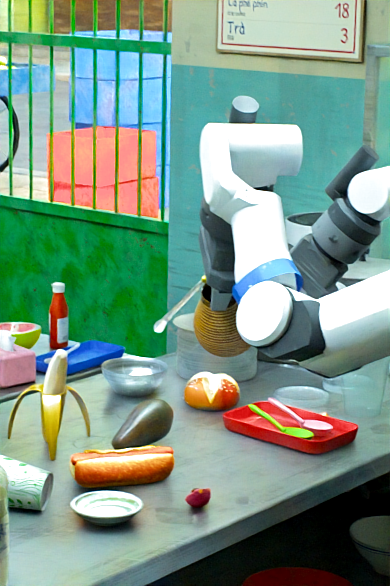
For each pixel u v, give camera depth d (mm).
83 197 8172
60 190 8276
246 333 1741
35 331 4144
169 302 5004
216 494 2111
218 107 4735
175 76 4825
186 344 2654
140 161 5123
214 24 4690
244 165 1879
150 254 5167
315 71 4480
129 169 8290
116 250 5266
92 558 1880
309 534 2954
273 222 1829
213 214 1941
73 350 4175
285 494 2116
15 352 3875
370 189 2264
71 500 2077
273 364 2784
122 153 8215
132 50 5042
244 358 2652
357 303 1671
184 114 4828
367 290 1668
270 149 1877
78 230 5367
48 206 5420
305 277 2373
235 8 4610
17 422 2414
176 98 4837
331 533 2962
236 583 2718
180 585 2705
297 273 1802
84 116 8713
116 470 2114
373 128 3162
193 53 4762
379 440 2360
